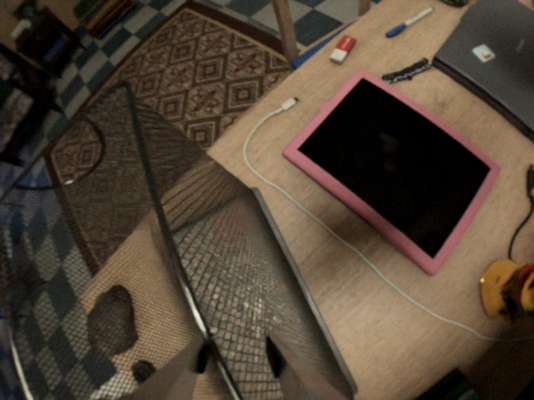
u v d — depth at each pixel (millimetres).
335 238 316
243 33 1415
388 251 296
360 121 325
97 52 1831
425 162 292
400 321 272
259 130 377
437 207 277
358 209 301
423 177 289
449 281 267
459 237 262
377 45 365
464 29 309
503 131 285
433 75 331
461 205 269
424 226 276
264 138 372
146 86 1508
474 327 243
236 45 1403
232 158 376
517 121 269
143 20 1763
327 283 305
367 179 306
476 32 302
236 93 1309
